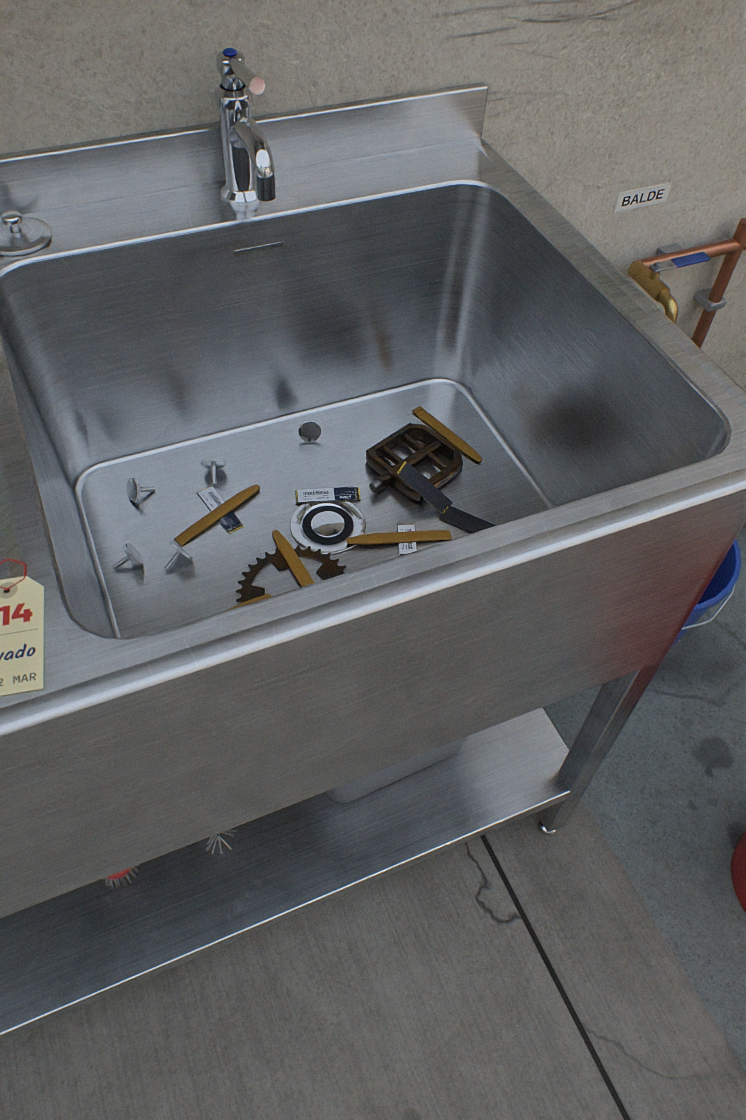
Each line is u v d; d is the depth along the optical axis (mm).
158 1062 1186
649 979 1278
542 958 1292
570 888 1358
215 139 911
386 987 1257
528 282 960
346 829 1201
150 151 893
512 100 1038
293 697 652
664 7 1027
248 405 1084
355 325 1061
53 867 704
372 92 959
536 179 1141
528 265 951
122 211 902
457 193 982
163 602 929
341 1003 1241
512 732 1307
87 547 948
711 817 1437
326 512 1017
